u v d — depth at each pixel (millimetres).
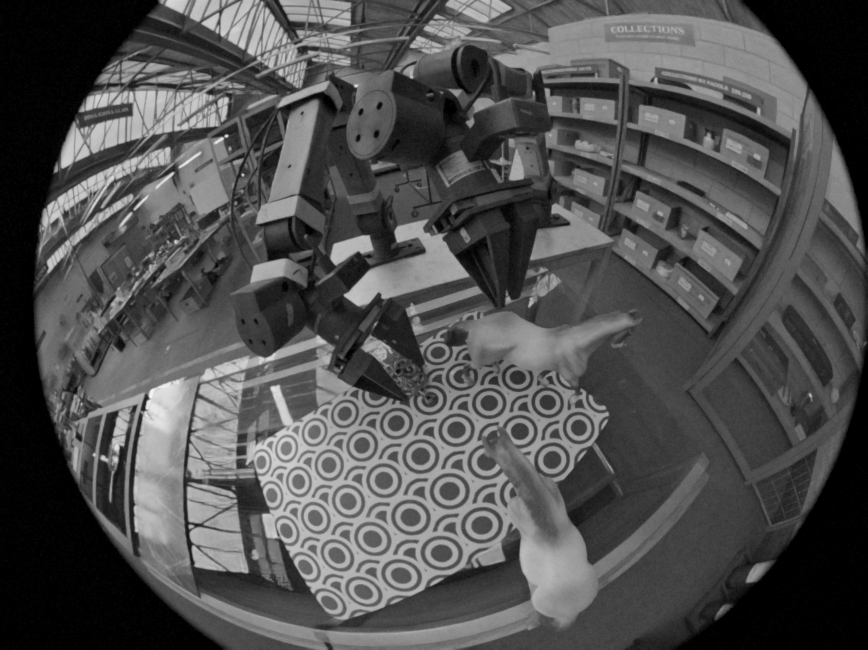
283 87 4972
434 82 175
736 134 490
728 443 572
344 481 224
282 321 192
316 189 242
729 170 820
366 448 260
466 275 508
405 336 303
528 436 258
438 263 551
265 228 216
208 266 3226
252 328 178
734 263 889
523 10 3024
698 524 356
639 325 1441
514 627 74
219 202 4519
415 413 297
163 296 2422
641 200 1620
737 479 386
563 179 2489
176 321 2008
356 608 90
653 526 129
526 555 97
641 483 280
